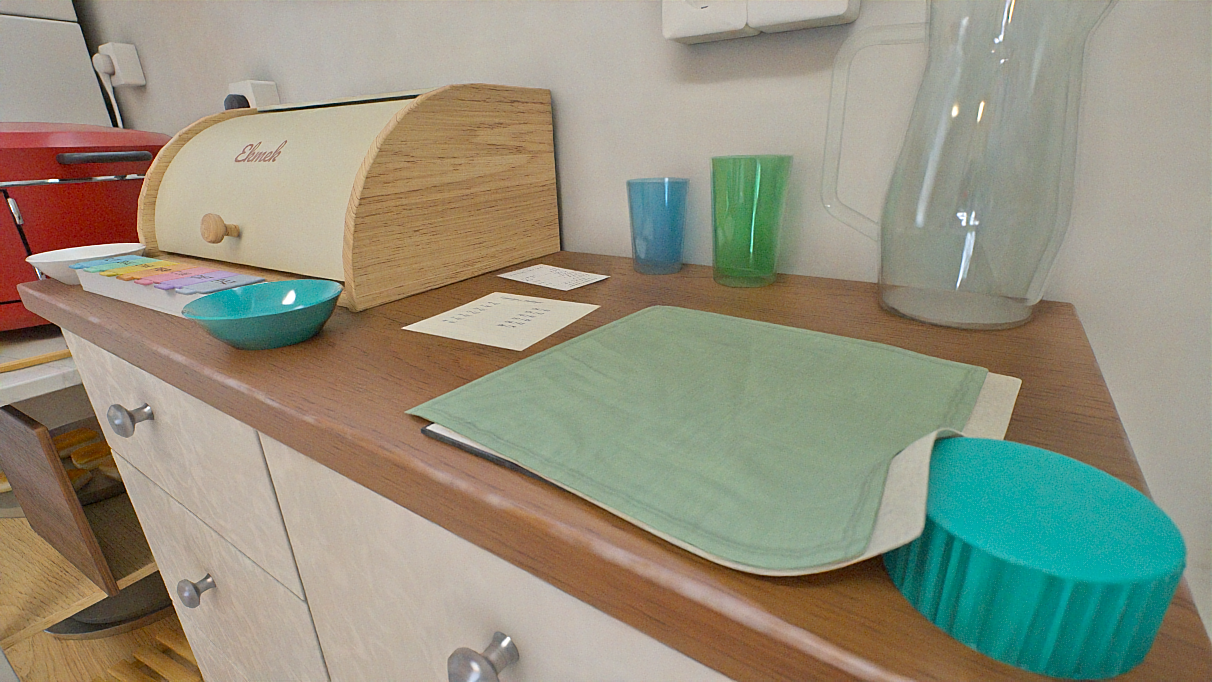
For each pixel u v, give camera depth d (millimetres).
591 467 207
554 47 579
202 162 586
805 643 141
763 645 147
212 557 540
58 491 687
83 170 747
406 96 557
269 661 541
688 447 218
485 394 270
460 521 216
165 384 449
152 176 615
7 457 786
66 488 680
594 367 298
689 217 553
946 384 270
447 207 490
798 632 143
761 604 151
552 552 188
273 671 545
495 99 518
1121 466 206
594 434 230
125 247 616
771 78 470
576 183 618
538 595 237
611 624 214
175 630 1027
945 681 128
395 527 294
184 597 545
